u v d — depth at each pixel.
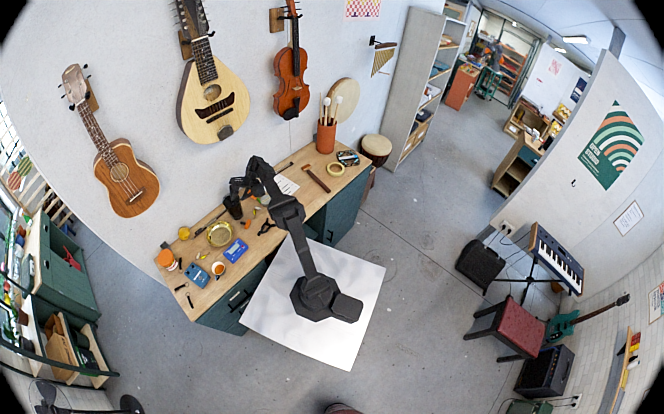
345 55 1.214
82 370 0.610
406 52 1.614
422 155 2.913
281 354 1.455
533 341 1.066
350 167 1.409
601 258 1.000
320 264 0.987
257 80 0.888
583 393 0.503
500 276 1.924
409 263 1.982
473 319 1.665
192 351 1.352
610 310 0.775
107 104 0.428
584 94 0.700
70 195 0.429
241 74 0.803
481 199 2.544
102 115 0.431
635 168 0.499
